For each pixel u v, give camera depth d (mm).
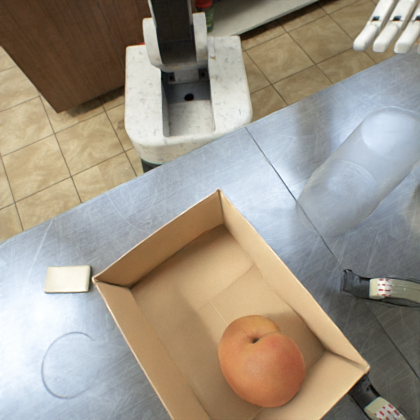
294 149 433
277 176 419
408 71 475
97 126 1560
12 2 1024
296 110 457
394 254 374
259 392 252
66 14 1132
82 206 415
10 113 1615
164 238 307
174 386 272
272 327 296
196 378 331
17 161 1505
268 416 282
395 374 328
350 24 1743
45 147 1528
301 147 434
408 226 386
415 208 394
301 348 337
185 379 333
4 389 339
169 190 418
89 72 1383
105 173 1459
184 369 337
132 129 1087
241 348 273
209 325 352
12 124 1589
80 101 1496
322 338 304
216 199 305
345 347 253
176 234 320
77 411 328
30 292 376
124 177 1446
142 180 425
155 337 318
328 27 1742
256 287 365
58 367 344
